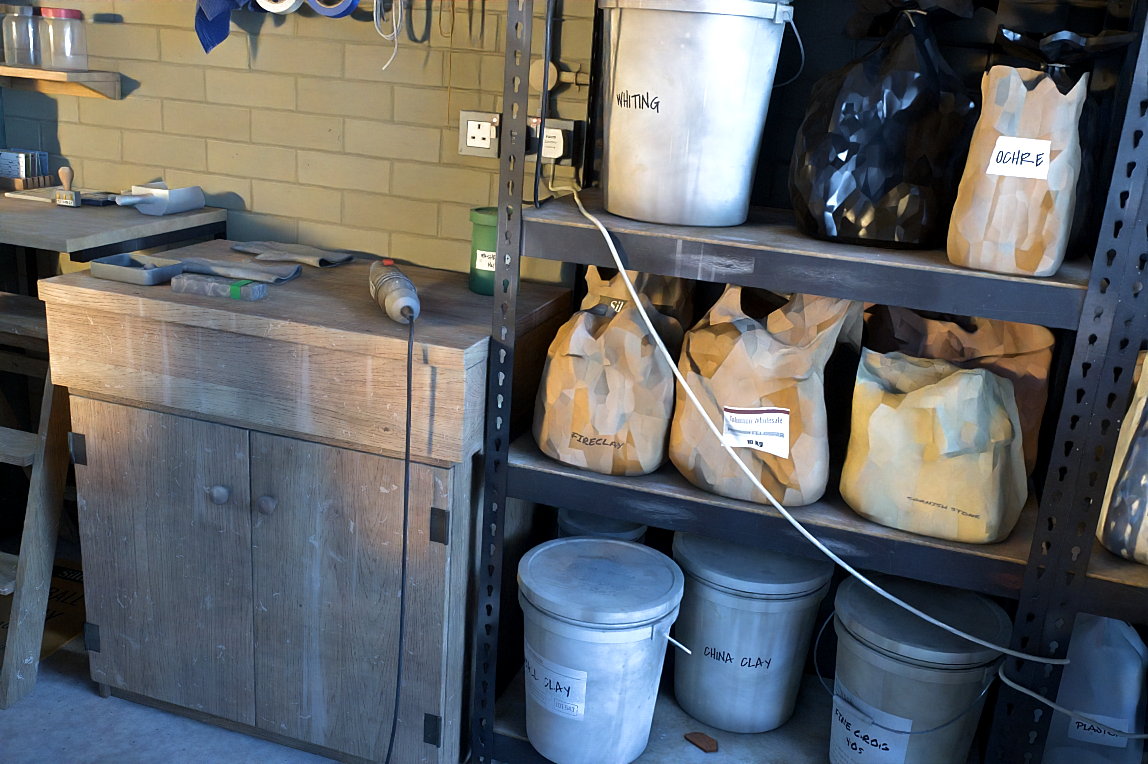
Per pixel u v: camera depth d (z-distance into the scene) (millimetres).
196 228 2327
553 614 1763
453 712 1947
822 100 1618
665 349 1646
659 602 1773
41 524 2123
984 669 1719
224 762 2010
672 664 2206
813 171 1599
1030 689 1615
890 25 1658
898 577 1929
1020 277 1477
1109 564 1584
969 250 1496
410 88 2200
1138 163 1384
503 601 2115
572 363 1719
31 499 2104
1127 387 1460
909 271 1512
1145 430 1563
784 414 1650
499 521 1826
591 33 2056
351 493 1822
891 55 1598
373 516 1821
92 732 2066
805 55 1947
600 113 2039
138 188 2269
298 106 2290
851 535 1642
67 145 2502
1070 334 1885
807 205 1625
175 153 2416
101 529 2022
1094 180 1622
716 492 1711
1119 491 1590
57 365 1933
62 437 2139
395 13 2167
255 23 2269
